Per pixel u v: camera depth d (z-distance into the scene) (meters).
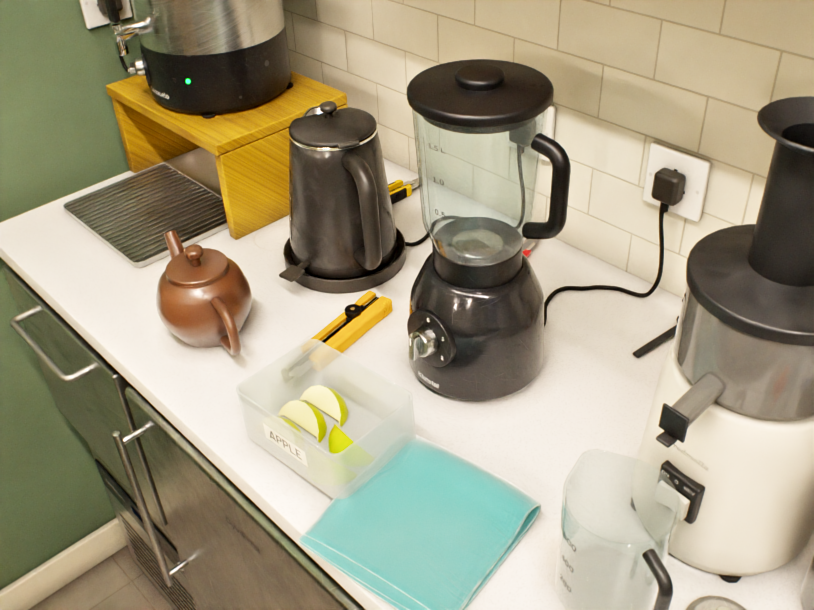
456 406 1.001
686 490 0.749
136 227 1.349
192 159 1.538
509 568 0.819
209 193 1.408
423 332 0.955
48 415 1.672
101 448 1.437
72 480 1.784
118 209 1.397
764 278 0.663
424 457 0.898
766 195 0.640
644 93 1.050
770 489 0.718
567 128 1.168
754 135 0.966
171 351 1.102
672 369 0.747
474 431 0.967
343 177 1.108
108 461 1.443
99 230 1.346
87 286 1.228
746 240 0.715
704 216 1.066
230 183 1.257
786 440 0.688
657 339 1.072
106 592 1.861
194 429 0.986
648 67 1.029
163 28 1.211
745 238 0.719
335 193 1.118
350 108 1.161
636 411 0.983
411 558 0.817
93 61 1.431
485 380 0.974
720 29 0.938
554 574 0.811
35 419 1.654
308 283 1.194
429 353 0.958
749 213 1.016
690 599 0.783
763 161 0.972
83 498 1.826
